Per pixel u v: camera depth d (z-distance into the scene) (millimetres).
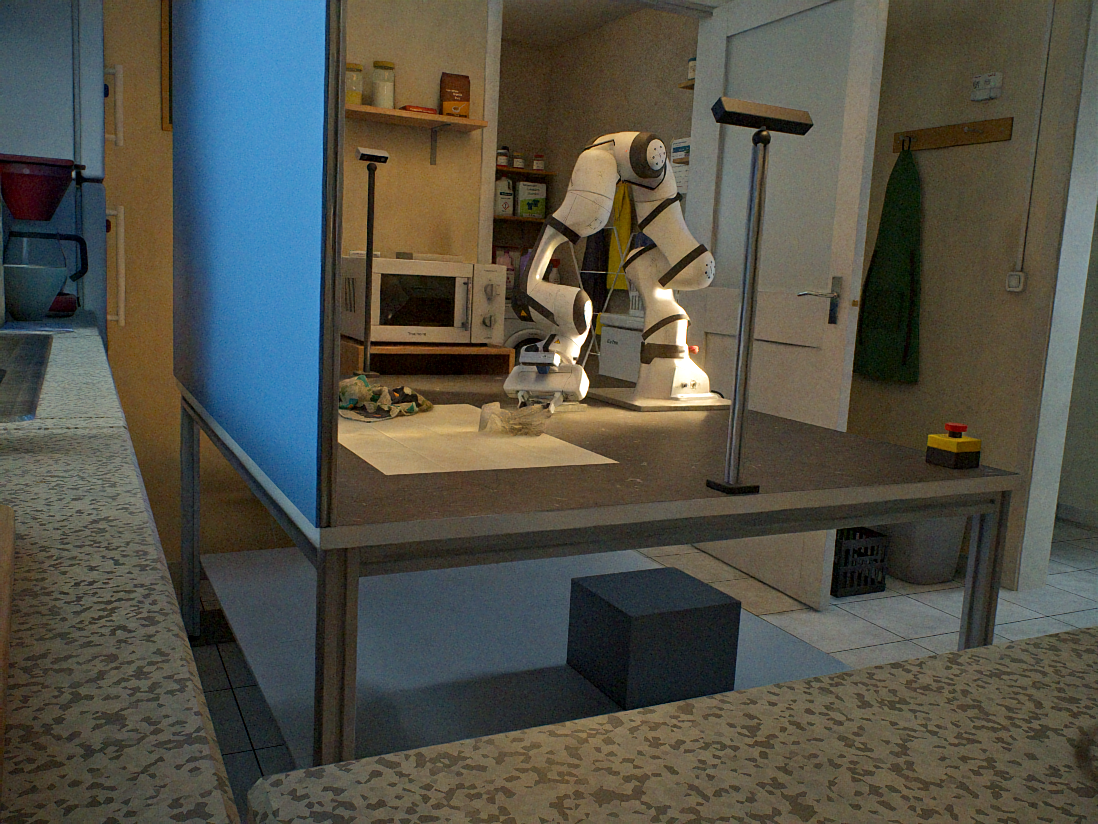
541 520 1306
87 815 254
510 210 6536
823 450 1901
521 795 275
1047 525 3449
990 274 3510
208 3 1844
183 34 2190
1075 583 3565
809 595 3132
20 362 1184
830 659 2110
